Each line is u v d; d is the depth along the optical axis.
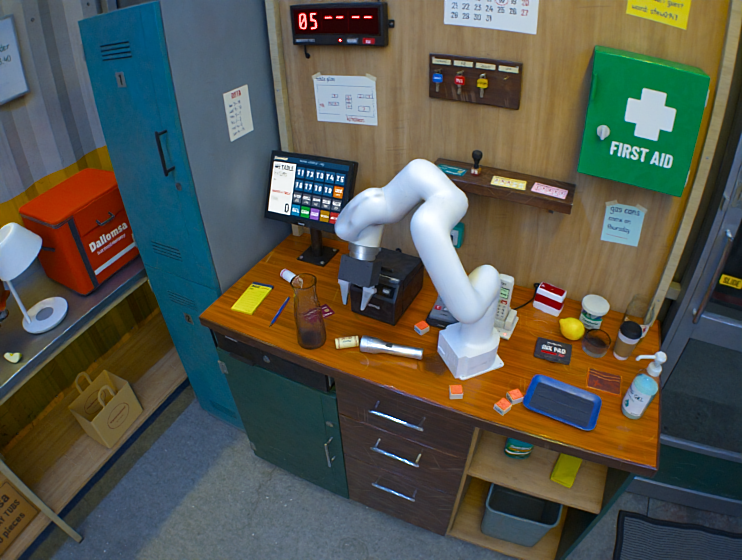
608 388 1.055
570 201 1.074
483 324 1.070
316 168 1.400
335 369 1.181
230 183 1.374
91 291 1.510
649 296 1.209
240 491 1.806
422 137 1.297
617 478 1.049
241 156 1.386
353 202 1.062
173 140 1.151
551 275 1.342
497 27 1.021
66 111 1.635
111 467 1.874
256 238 1.567
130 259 1.657
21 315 1.428
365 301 1.190
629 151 0.930
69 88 1.629
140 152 1.246
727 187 0.901
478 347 1.110
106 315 2.131
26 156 1.541
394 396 1.126
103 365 2.080
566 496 1.143
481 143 1.223
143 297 2.349
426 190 0.966
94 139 1.827
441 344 1.173
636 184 0.962
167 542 1.593
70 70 1.603
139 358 2.120
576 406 1.023
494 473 1.234
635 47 0.883
